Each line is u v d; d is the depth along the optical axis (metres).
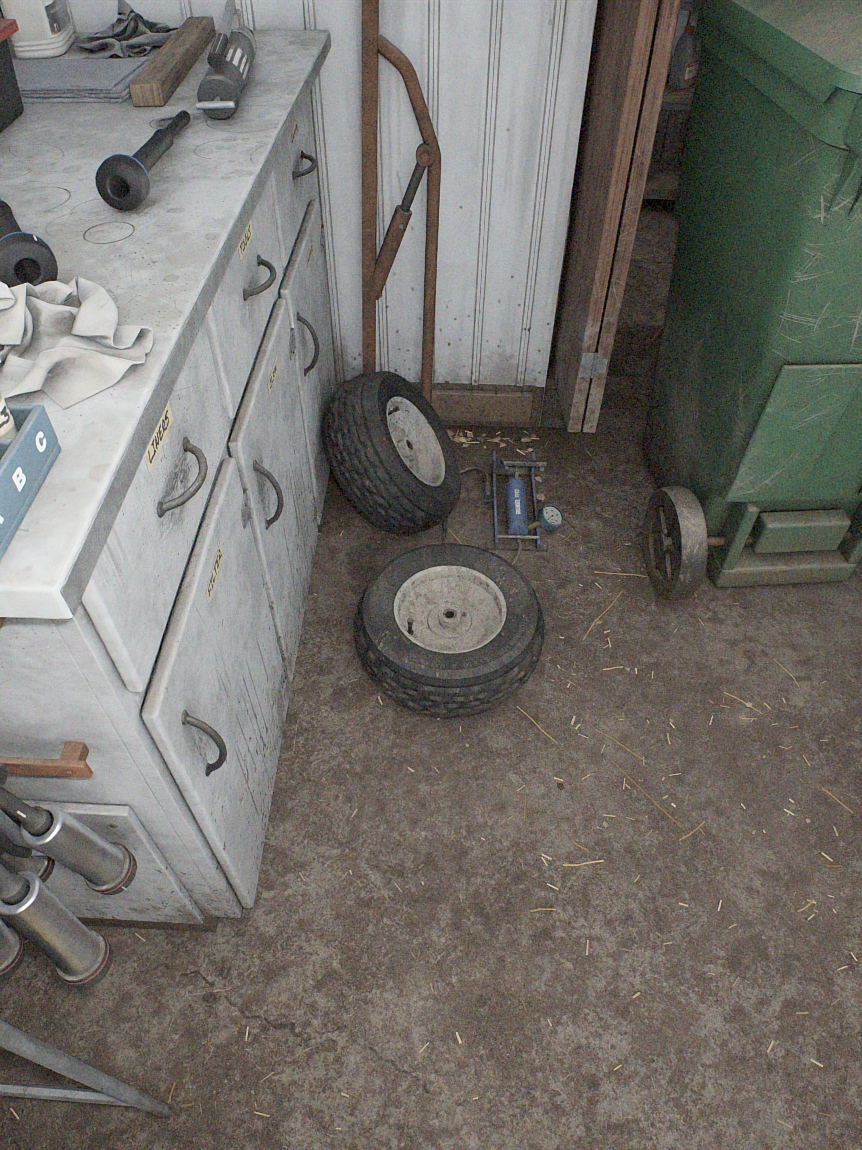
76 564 0.502
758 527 1.646
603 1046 1.135
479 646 1.461
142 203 0.870
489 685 1.432
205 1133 1.053
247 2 1.405
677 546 1.585
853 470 1.504
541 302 1.864
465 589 1.608
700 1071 1.111
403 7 1.410
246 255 1.016
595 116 1.495
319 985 1.190
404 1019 1.159
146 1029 1.142
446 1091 1.094
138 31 1.346
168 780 0.834
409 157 1.619
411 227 1.734
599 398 1.777
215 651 0.935
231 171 0.935
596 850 1.342
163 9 1.418
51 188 0.903
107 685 0.678
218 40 1.054
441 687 1.418
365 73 1.455
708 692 1.565
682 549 1.558
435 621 1.553
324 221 1.724
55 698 0.698
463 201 1.686
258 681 1.166
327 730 1.499
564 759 1.462
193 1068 1.108
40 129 1.048
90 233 0.817
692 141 1.469
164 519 0.748
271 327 1.217
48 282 0.689
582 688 1.570
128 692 0.720
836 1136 1.052
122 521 0.648
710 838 1.357
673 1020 1.159
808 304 1.189
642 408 2.217
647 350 2.426
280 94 1.147
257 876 1.186
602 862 1.328
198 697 0.872
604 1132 1.060
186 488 0.811
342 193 1.680
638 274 2.771
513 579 1.563
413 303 1.877
